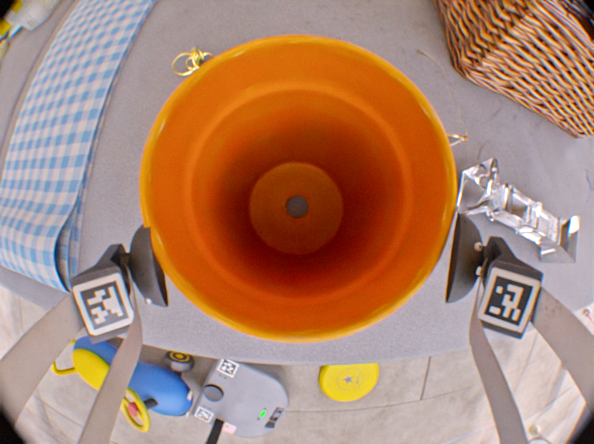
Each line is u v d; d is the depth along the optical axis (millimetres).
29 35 269
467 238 81
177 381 722
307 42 106
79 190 209
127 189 220
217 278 116
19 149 211
